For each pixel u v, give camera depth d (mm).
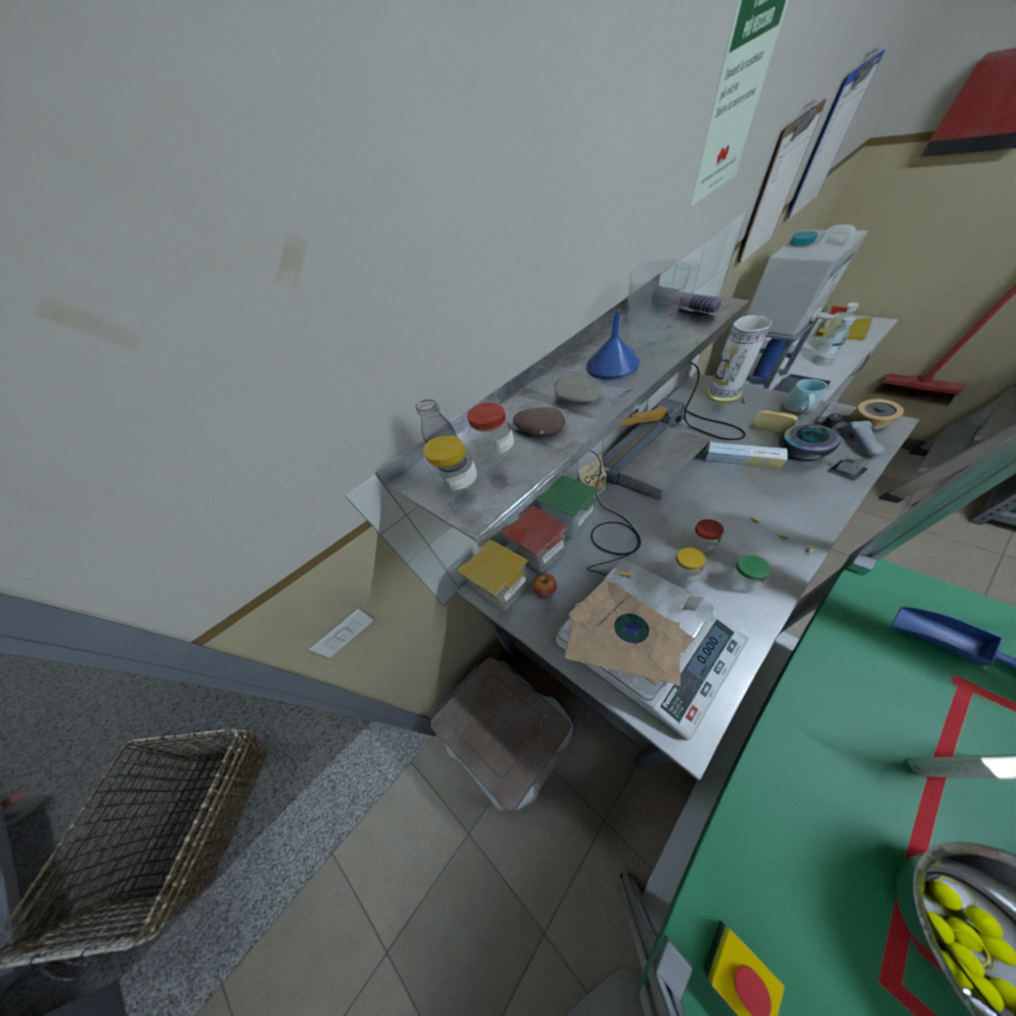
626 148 785
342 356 575
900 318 2019
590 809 1504
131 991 1429
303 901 1472
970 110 1557
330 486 670
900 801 799
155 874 1522
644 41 707
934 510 892
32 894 1612
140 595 559
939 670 921
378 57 466
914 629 973
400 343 629
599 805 1508
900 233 1841
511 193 649
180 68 380
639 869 1406
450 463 631
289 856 1546
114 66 360
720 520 1199
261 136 426
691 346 922
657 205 940
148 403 458
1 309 372
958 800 797
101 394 432
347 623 883
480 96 555
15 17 330
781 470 1297
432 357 685
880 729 864
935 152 1651
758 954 709
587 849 1445
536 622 1057
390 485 744
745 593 1046
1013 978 687
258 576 666
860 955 704
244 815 1640
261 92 416
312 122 448
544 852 1453
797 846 772
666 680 840
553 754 1280
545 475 714
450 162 561
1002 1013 672
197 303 445
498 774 1261
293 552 689
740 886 750
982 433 1798
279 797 1656
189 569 583
